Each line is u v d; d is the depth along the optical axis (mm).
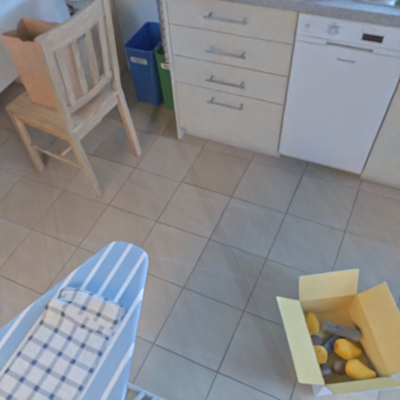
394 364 1474
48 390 820
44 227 2202
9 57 2023
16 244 2152
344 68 1704
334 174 2248
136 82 2607
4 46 1974
